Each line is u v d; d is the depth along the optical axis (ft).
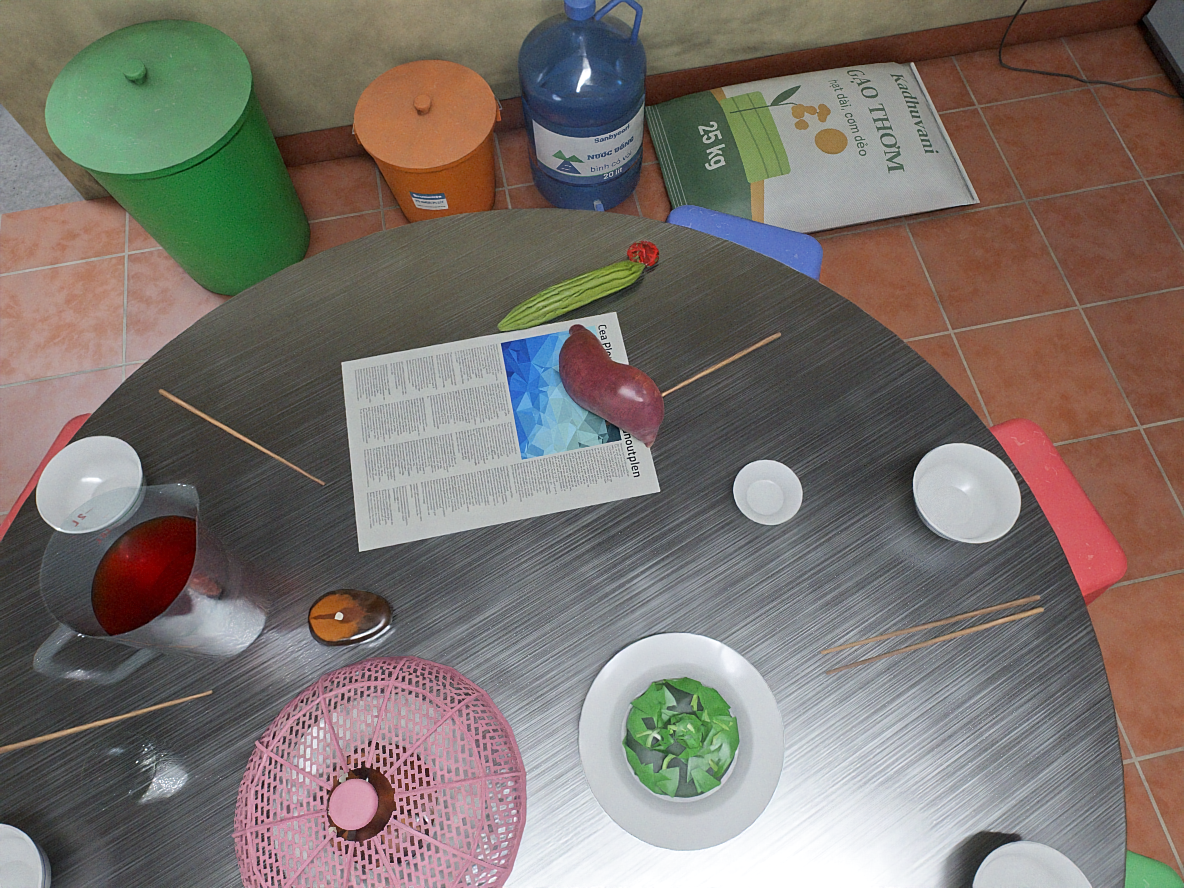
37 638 2.921
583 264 3.506
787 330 3.368
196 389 3.297
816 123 6.332
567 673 2.851
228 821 2.683
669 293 3.444
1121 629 5.283
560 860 2.627
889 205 6.332
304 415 3.247
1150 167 6.717
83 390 6.046
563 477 3.131
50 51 5.523
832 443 3.172
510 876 2.611
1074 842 2.628
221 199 5.379
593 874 2.610
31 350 6.183
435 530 3.056
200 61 5.136
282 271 3.512
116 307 6.321
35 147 6.950
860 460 3.144
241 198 5.494
